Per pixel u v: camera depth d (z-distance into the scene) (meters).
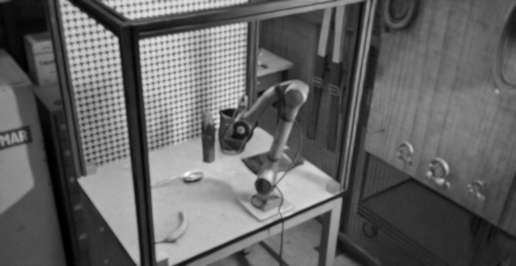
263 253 2.796
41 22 2.282
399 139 2.178
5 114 1.897
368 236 2.659
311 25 2.534
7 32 2.205
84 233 2.305
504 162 1.817
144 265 1.543
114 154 2.096
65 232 2.384
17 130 1.948
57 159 2.106
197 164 2.120
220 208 1.866
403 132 2.151
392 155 2.235
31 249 2.196
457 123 1.930
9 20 2.190
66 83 1.825
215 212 1.844
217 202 1.897
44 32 2.362
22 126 1.953
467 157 1.933
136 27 1.210
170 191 1.948
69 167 2.124
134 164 1.378
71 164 2.133
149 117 2.118
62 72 1.791
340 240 2.828
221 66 2.223
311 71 2.603
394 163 2.238
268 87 2.634
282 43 2.785
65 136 2.057
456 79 1.885
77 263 2.373
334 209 2.024
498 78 1.701
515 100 1.725
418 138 2.096
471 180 1.946
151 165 2.103
